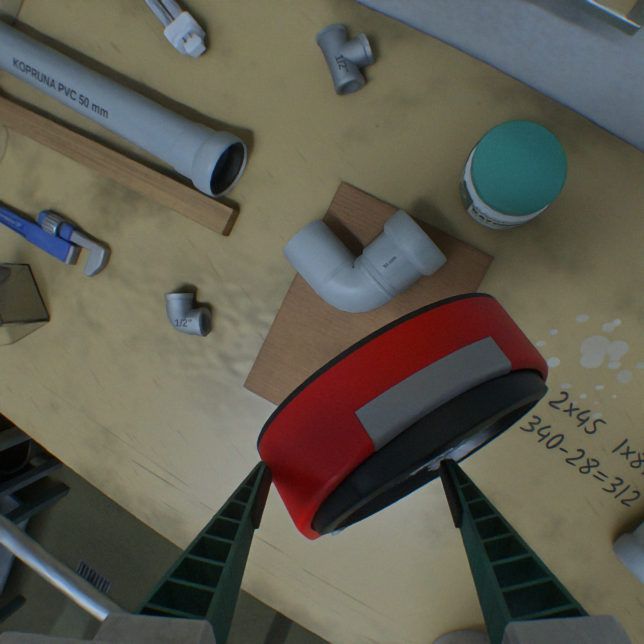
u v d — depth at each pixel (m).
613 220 0.416
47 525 1.578
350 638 0.518
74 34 0.496
